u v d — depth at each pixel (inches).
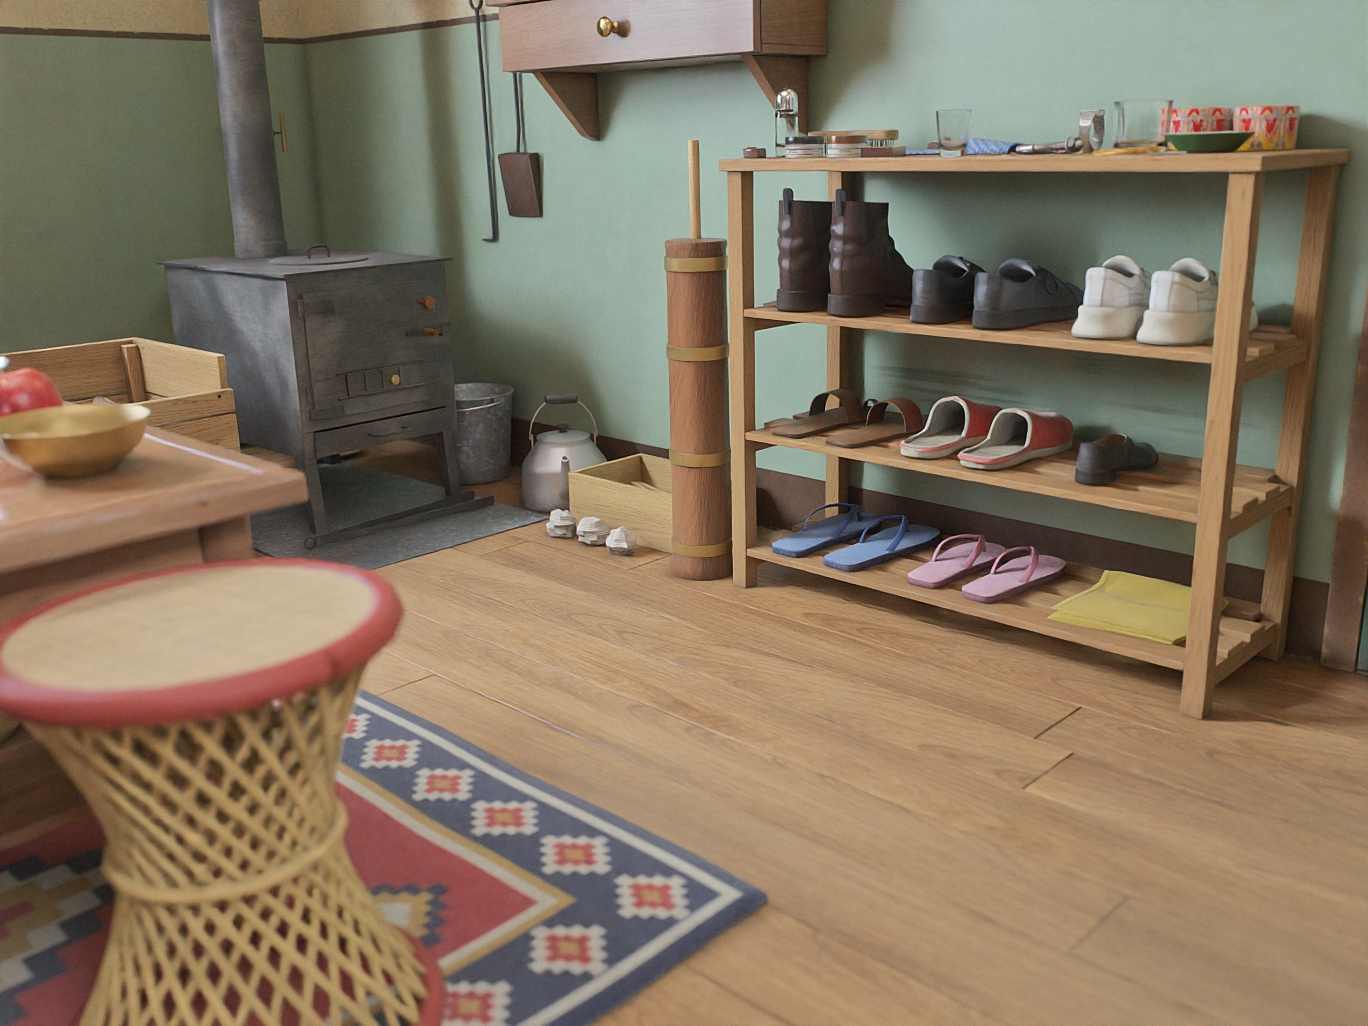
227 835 37.38
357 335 98.80
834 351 88.78
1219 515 62.20
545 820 56.18
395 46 117.52
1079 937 47.96
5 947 48.48
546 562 92.02
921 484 87.71
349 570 42.92
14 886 52.50
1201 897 50.24
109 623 39.22
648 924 48.59
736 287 80.41
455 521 102.04
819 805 57.84
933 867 52.75
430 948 47.76
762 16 80.15
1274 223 68.20
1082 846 54.01
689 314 82.69
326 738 38.48
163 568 46.88
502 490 111.26
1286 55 66.00
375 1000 44.86
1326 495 69.42
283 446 99.69
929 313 71.82
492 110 110.10
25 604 43.58
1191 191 70.83
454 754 62.45
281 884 38.85
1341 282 66.56
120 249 118.63
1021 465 72.92
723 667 73.09
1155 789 58.52
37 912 50.67
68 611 40.35
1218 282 65.03
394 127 120.35
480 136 111.97
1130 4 70.89
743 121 91.46
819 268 78.33
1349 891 50.42
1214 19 68.03
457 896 51.03
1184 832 54.90
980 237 80.45
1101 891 50.82
